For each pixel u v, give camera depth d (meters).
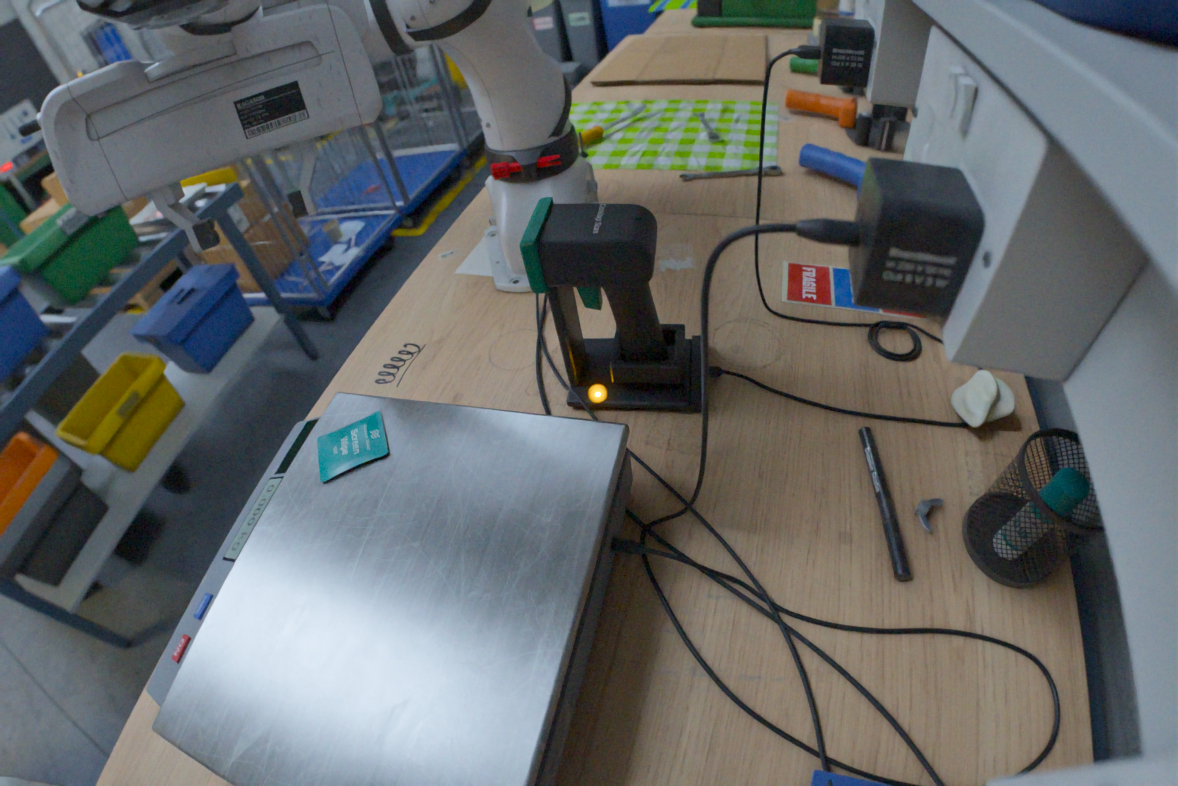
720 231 0.647
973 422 0.394
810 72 1.035
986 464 0.388
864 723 0.294
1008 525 0.299
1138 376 0.111
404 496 0.373
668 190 0.734
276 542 0.364
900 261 0.156
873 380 0.463
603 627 0.367
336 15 0.230
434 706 0.277
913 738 0.281
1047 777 0.071
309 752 0.267
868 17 0.307
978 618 0.317
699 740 0.308
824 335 0.508
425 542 0.346
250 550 0.363
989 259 0.132
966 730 0.275
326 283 2.042
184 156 0.238
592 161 0.832
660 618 0.364
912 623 0.326
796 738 0.298
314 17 0.226
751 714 0.310
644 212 0.385
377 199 2.613
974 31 0.122
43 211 2.360
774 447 0.436
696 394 0.466
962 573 0.339
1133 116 0.059
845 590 0.351
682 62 1.121
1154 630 0.091
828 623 0.336
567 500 0.350
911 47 0.275
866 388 0.458
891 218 0.146
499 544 0.337
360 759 0.262
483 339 0.583
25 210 5.828
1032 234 0.117
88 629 1.228
